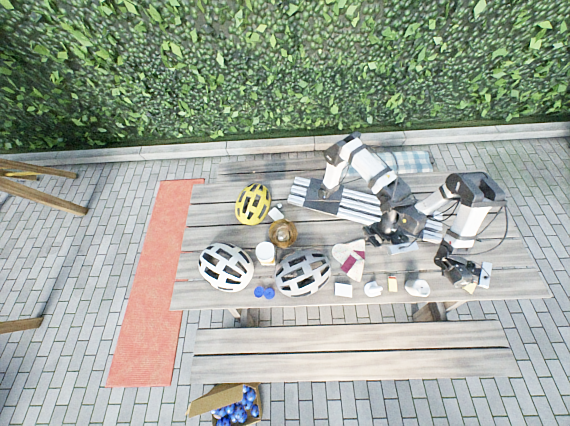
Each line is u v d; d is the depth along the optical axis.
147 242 1.788
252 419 1.251
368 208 1.010
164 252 1.744
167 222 1.860
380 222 0.632
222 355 1.063
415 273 0.906
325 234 1.000
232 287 0.832
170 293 1.603
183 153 2.094
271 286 0.912
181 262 0.976
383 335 1.064
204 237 1.023
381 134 2.041
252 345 1.073
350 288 0.870
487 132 1.989
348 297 0.878
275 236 0.873
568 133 2.007
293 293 0.809
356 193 1.040
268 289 0.891
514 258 0.912
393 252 0.566
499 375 0.975
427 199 0.766
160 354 1.437
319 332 1.083
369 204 1.055
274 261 0.907
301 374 1.012
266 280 0.923
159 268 1.689
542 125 1.993
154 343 1.466
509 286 0.867
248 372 1.026
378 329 1.076
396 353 1.029
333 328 1.087
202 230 1.039
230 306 0.886
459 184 0.592
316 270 0.800
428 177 1.105
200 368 1.042
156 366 1.409
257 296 0.875
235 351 1.065
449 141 2.060
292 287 0.794
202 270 0.842
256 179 1.503
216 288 0.919
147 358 1.431
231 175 1.528
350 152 0.583
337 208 1.004
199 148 2.077
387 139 2.012
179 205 1.927
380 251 0.953
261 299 0.891
